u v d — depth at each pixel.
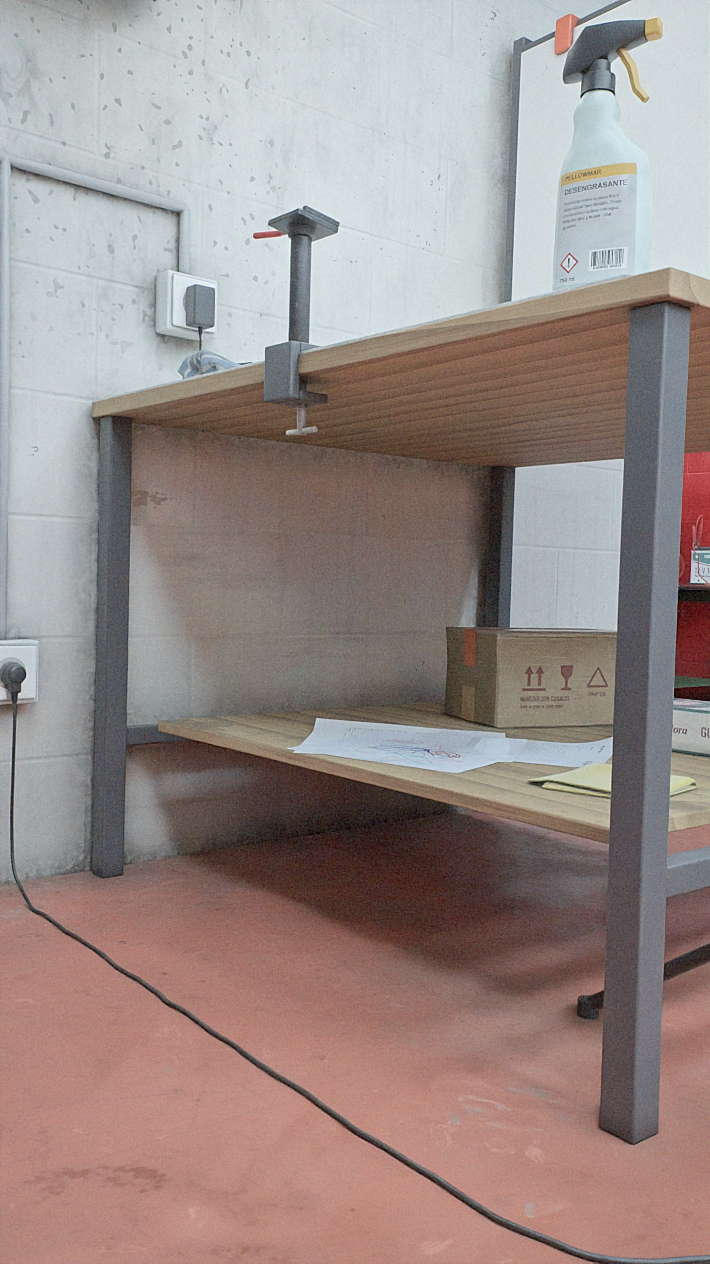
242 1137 1.018
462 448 2.122
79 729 1.874
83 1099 1.083
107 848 1.853
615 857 1.036
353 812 2.270
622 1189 0.952
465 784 1.340
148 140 1.899
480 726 1.882
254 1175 0.955
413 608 2.346
